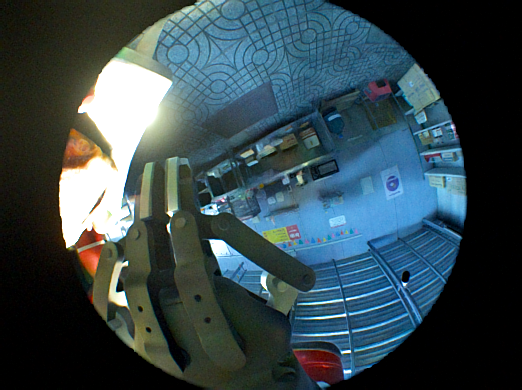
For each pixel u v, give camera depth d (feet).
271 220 7.063
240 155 5.773
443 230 2.145
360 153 5.150
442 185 2.328
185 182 0.182
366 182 5.260
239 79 2.260
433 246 2.464
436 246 2.262
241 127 4.503
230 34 1.067
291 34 1.247
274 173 5.205
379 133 4.510
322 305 4.020
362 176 5.309
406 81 1.986
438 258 1.777
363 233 5.672
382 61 1.603
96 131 0.171
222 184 8.702
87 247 0.473
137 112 0.254
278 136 5.063
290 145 5.652
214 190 7.722
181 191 0.173
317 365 0.181
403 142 3.978
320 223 6.571
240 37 1.183
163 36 0.576
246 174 7.812
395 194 4.654
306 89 3.252
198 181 8.404
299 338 2.854
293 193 6.886
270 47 1.547
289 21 0.924
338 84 3.123
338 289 4.450
